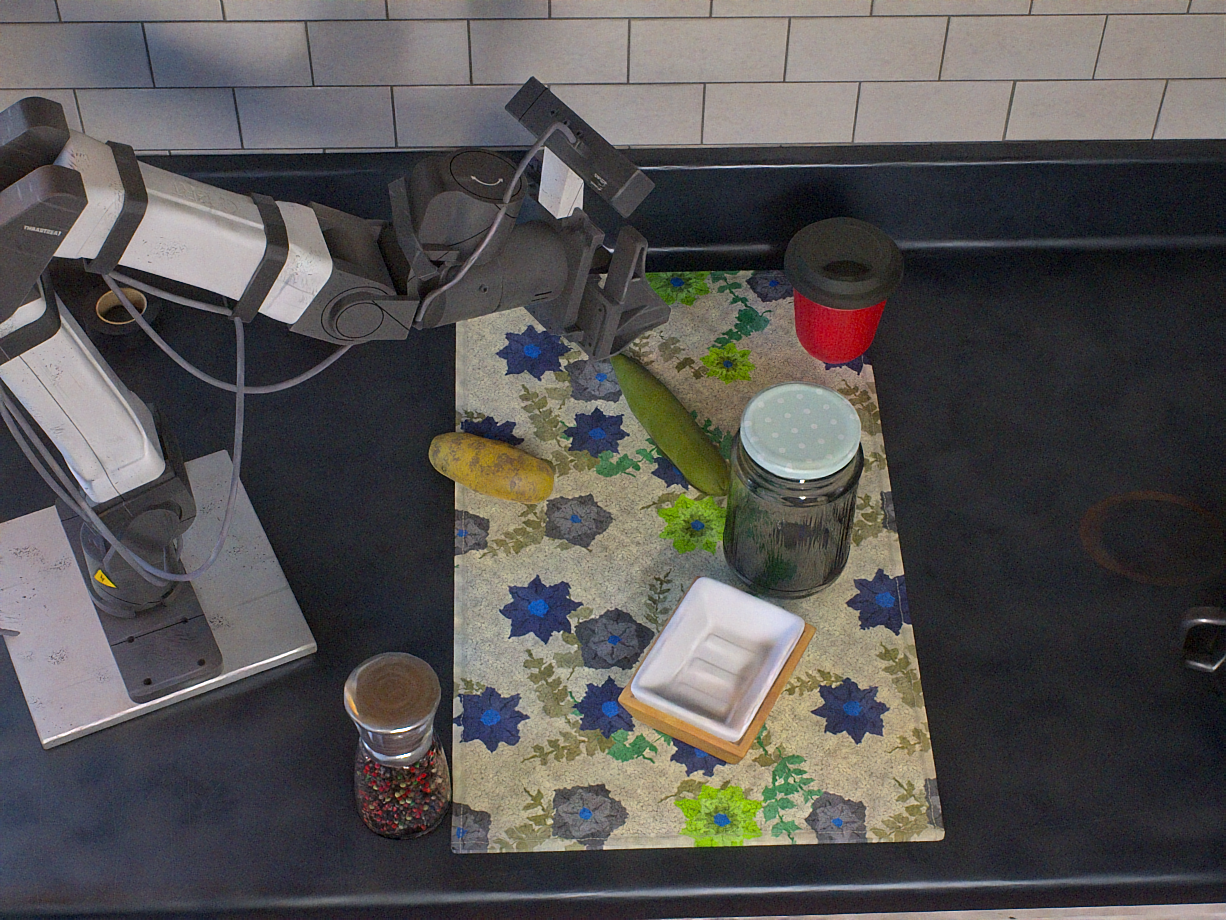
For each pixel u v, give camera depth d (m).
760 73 1.751
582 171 1.456
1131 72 1.765
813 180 1.810
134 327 1.772
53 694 1.554
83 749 1.539
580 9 1.695
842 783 1.527
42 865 1.480
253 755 1.538
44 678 1.563
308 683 1.578
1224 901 1.511
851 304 1.696
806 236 1.724
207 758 1.536
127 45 1.703
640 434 1.729
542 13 1.696
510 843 1.492
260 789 1.521
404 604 1.624
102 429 1.445
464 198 1.404
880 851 1.498
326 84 1.741
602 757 1.538
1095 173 1.817
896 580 1.641
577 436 1.727
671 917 1.496
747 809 1.513
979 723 1.566
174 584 1.595
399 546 1.659
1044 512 1.691
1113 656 1.606
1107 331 1.816
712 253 1.863
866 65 1.749
